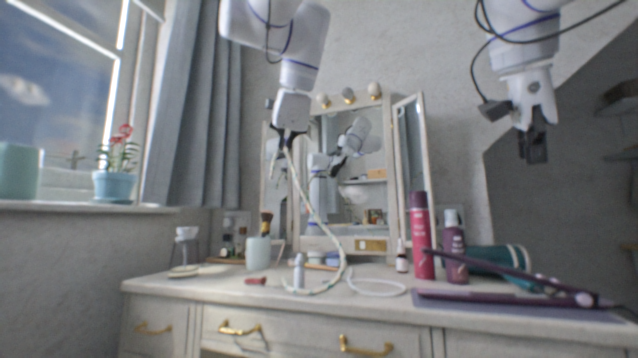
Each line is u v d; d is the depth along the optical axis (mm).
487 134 824
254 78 1192
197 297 568
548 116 407
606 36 760
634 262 1310
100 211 693
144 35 1037
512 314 387
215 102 975
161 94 773
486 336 392
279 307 500
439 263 810
